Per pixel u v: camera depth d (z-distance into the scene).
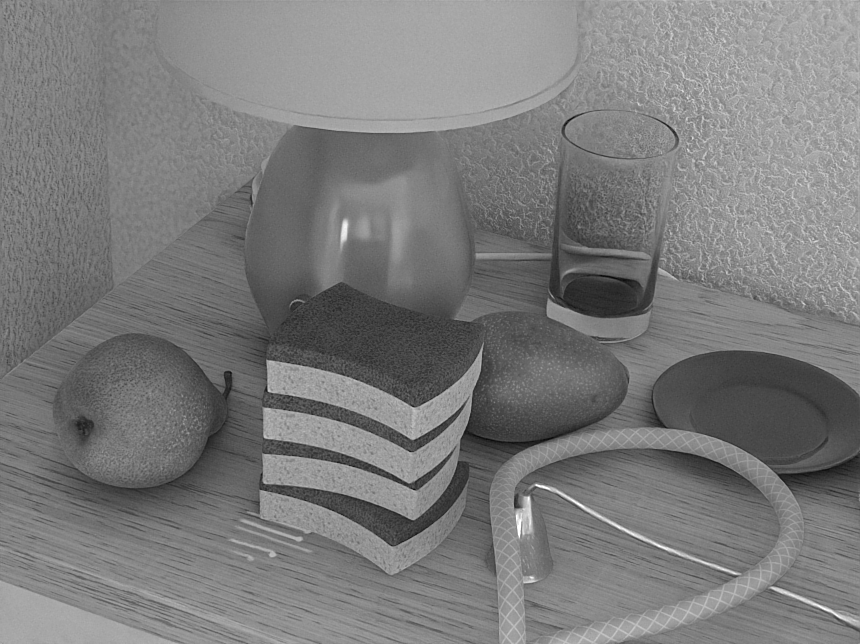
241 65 0.851
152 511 0.897
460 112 0.855
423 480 0.850
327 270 0.945
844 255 1.094
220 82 0.862
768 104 1.069
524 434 0.941
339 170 0.936
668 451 0.967
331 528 0.881
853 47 1.031
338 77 0.837
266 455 0.867
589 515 0.914
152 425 0.868
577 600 0.856
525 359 0.926
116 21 1.236
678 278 1.149
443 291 0.967
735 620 0.850
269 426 0.859
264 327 1.053
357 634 0.826
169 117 1.256
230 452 0.944
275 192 0.956
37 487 0.909
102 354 0.883
